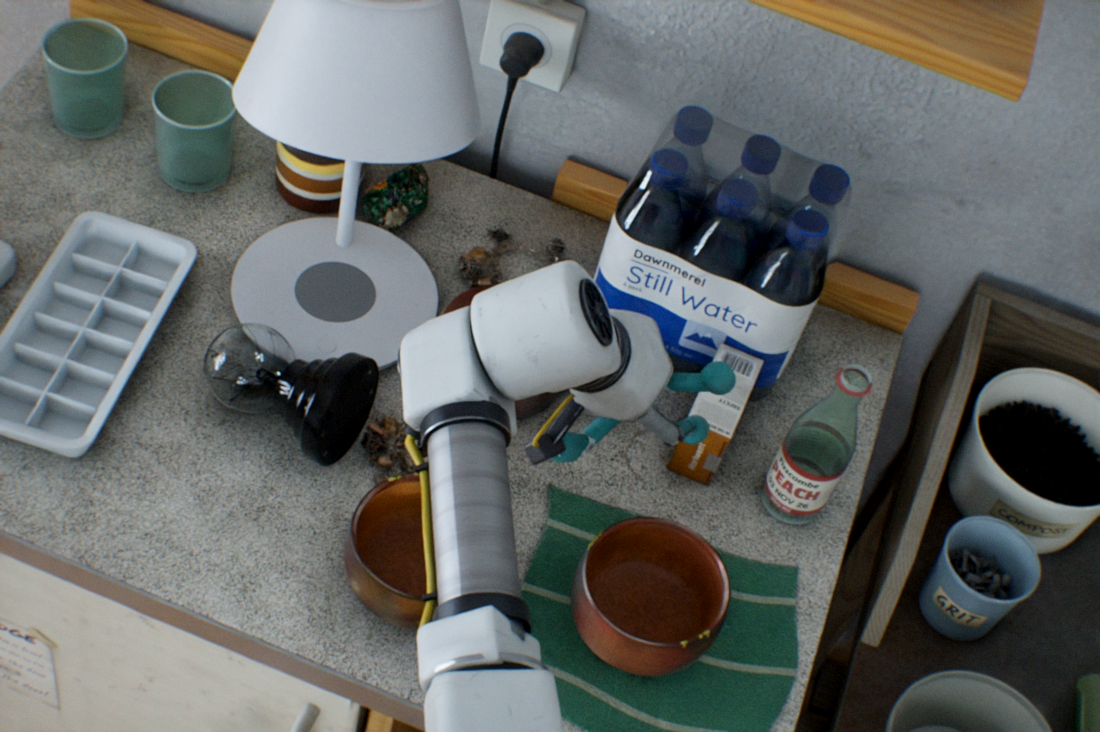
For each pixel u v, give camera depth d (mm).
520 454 1403
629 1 1448
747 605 1344
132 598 1264
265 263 1465
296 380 1316
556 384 1048
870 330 1570
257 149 1577
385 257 1496
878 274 1585
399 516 1313
